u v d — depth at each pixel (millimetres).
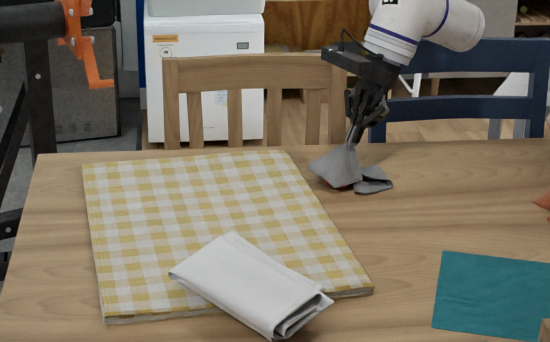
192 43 3778
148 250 1625
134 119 4245
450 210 1803
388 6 1797
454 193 1870
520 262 1624
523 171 1969
